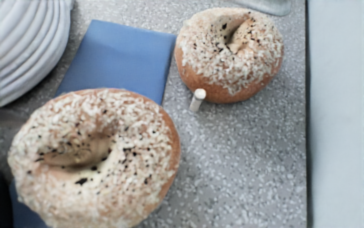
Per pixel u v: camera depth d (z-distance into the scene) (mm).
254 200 131
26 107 138
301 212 132
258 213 128
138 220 96
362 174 113
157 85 154
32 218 112
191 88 140
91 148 98
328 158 140
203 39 132
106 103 103
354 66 139
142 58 162
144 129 100
